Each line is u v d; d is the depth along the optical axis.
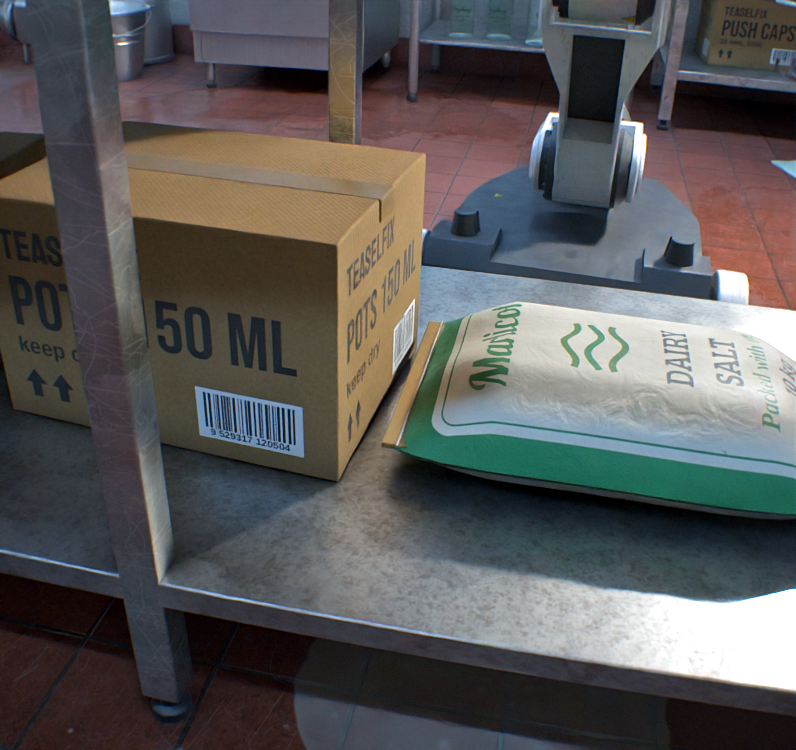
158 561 0.768
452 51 3.503
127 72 3.235
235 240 0.803
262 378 0.869
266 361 0.856
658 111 2.901
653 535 0.853
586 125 1.509
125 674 0.928
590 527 0.861
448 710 0.907
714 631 0.746
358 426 0.942
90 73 0.554
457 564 0.811
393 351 1.032
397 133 2.734
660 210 1.734
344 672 0.945
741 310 1.290
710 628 0.749
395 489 0.903
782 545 0.844
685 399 0.874
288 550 0.819
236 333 0.850
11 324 0.934
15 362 0.960
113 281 0.626
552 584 0.792
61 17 0.535
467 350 0.981
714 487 0.834
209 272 0.827
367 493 0.896
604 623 0.752
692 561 0.822
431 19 3.470
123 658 0.947
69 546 0.809
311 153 1.006
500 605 0.768
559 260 1.442
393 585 0.785
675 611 0.766
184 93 3.111
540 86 3.383
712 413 0.861
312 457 0.901
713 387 0.886
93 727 0.868
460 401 0.904
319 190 0.897
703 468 0.835
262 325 0.837
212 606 0.773
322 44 2.993
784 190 2.422
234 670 0.941
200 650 0.963
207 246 0.815
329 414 0.868
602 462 0.852
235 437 0.915
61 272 0.879
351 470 0.928
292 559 0.808
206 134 1.062
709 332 1.018
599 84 1.452
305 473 0.914
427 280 1.337
